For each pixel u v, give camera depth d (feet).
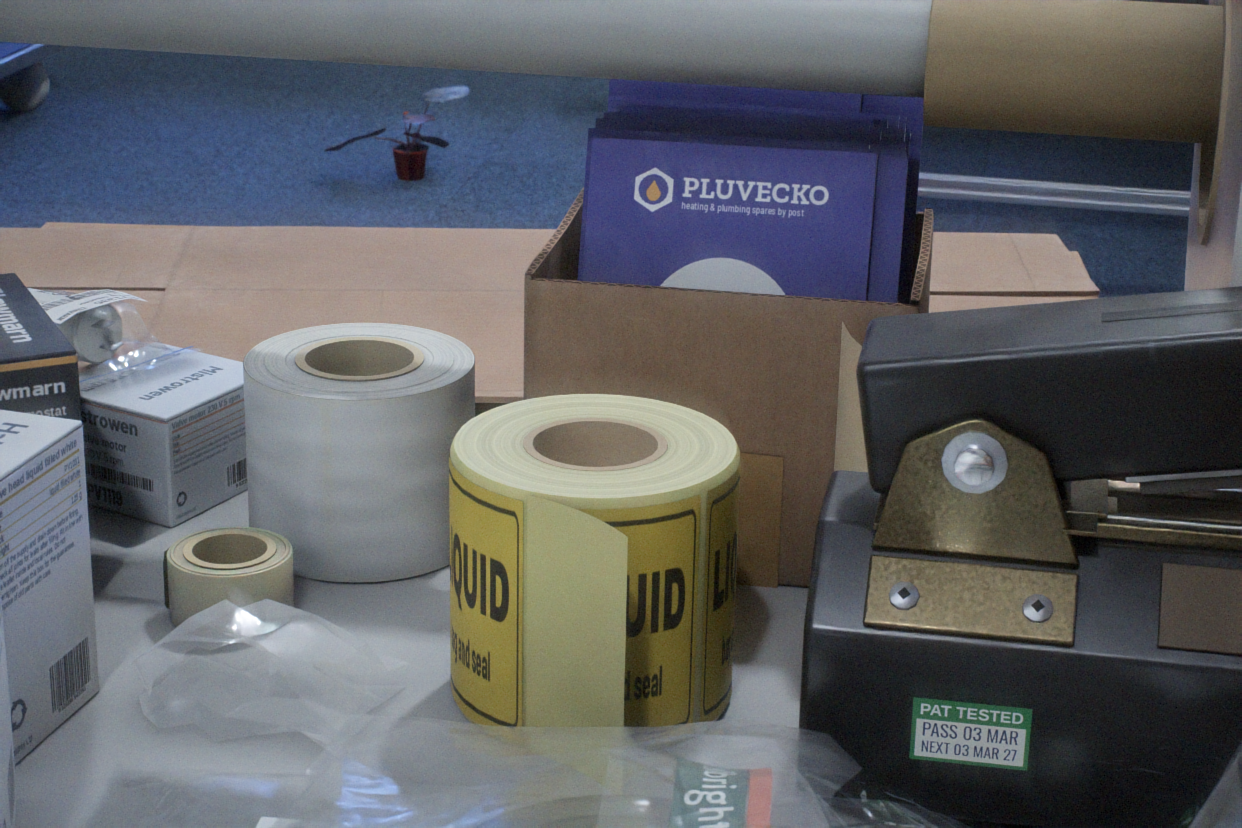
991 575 2.274
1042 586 2.263
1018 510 2.261
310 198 15.164
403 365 2.944
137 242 5.954
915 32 2.711
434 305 5.539
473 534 2.443
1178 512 2.318
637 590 2.405
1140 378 2.213
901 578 2.282
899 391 2.260
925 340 2.292
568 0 2.781
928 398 2.257
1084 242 14.586
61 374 2.676
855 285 2.857
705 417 2.580
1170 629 2.234
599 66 2.795
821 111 3.008
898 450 2.281
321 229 6.080
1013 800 2.303
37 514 2.407
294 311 5.474
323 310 5.487
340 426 2.778
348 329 2.995
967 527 2.276
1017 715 2.270
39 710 2.461
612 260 2.912
